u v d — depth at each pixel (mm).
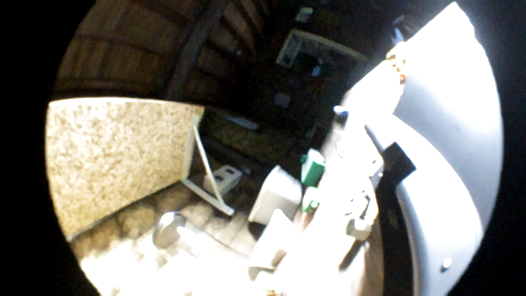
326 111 2619
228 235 294
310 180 272
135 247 138
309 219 206
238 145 1636
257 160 1607
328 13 2539
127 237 142
